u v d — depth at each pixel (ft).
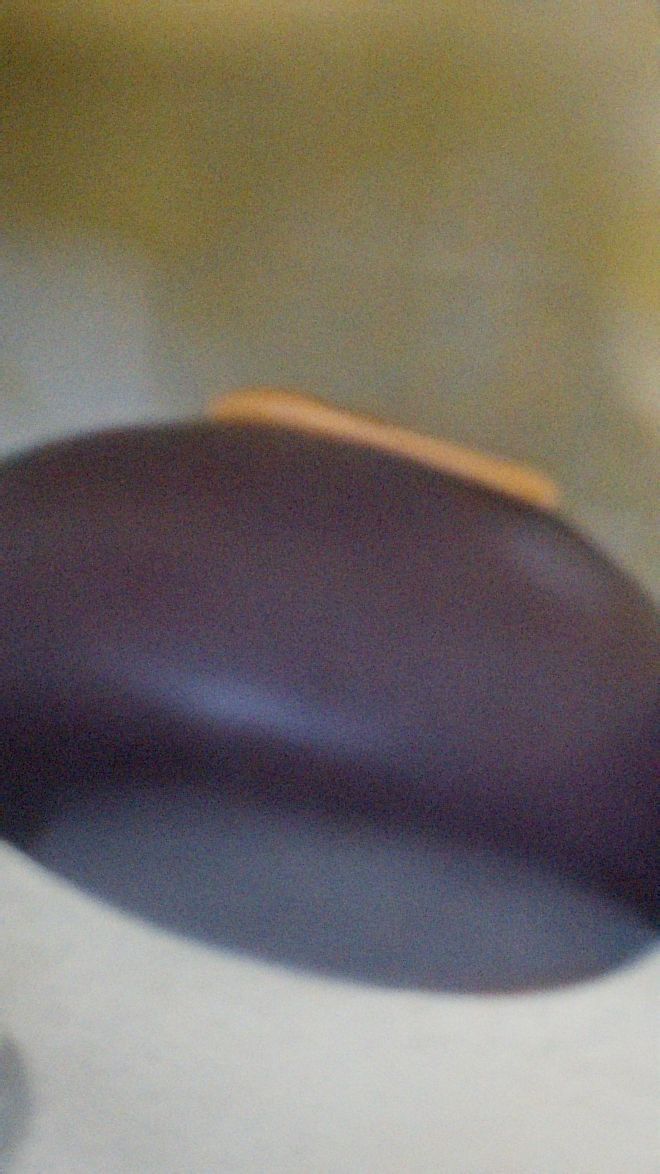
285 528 0.378
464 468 0.414
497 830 0.381
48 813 0.374
